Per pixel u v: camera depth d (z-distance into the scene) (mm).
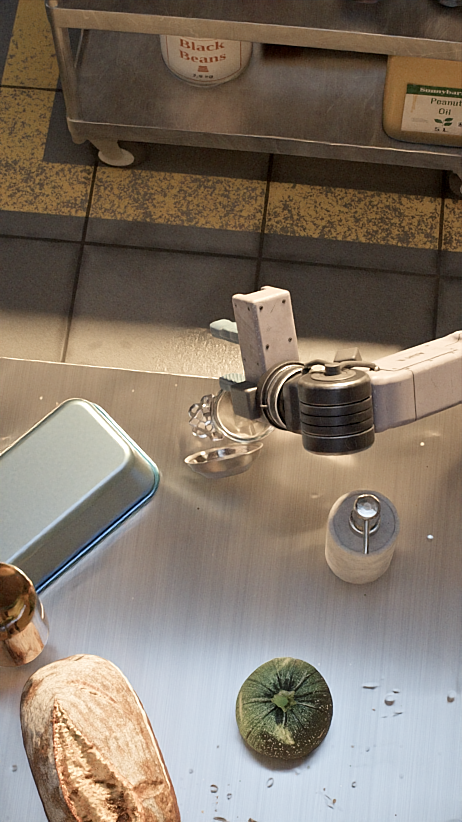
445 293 2772
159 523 1790
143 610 1754
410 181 2854
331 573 1765
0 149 2893
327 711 1644
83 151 2888
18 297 2783
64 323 2763
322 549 1776
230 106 2719
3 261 2809
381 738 1698
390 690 1717
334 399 1539
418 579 1761
